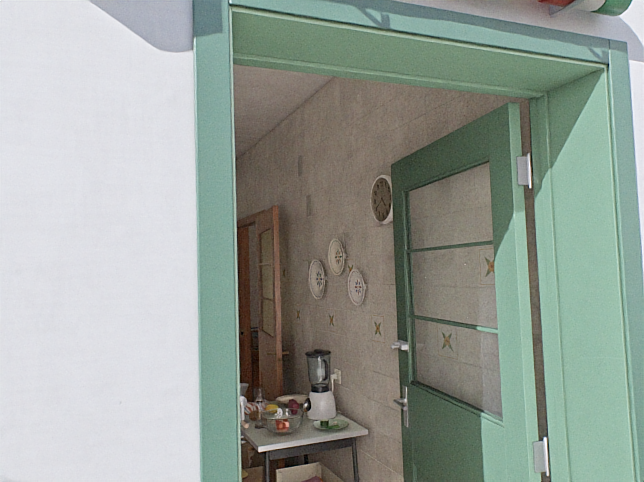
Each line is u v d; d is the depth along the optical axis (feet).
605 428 4.414
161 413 2.932
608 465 4.392
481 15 3.964
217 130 3.125
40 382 2.727
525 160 5.165
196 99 3.094
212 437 2.990
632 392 4.217
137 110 2.999
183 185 3.064
